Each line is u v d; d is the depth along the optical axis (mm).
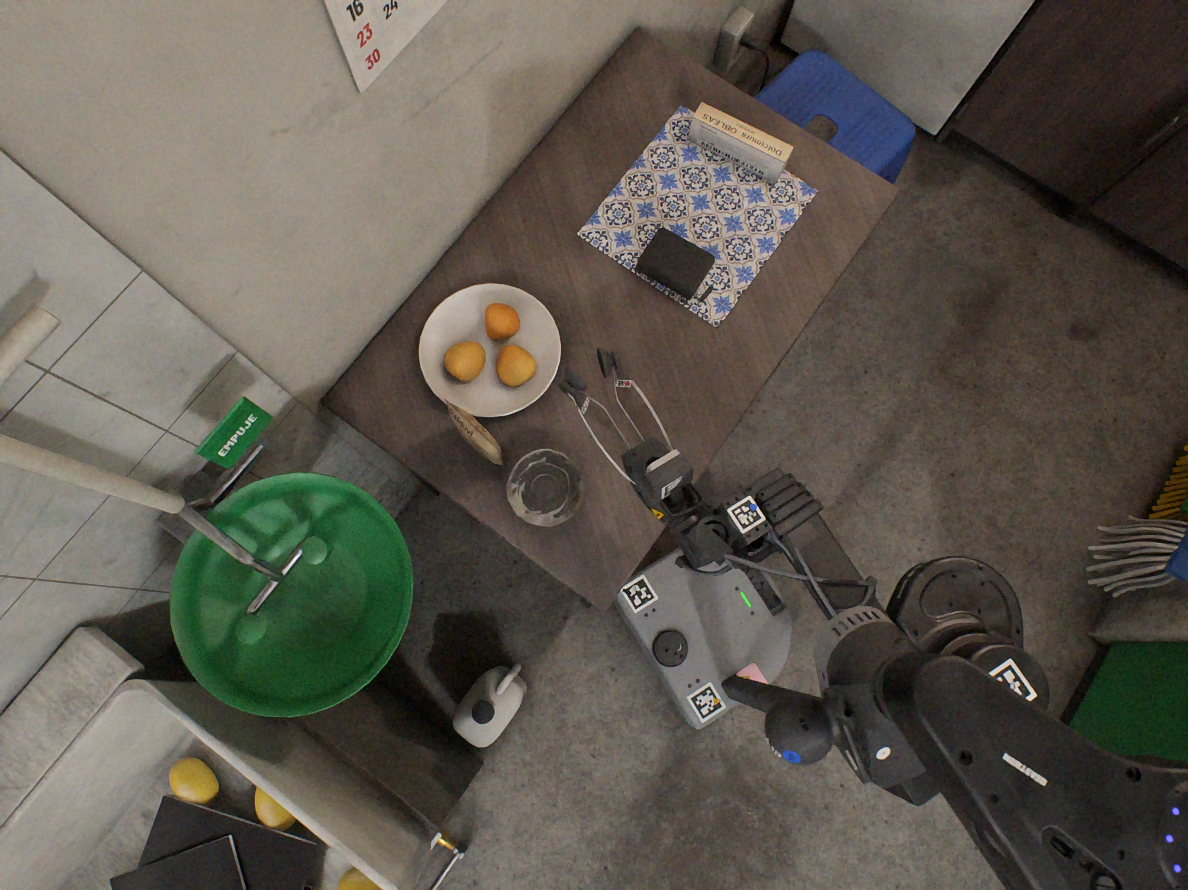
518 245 1202
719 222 1215
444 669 1770
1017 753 412
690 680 1619
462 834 1690
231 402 929
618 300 1184
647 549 1097
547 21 1039
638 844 1692
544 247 1202
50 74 518
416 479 1804
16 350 562
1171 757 1395
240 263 801
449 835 1689
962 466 1901
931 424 1924
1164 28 1522
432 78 893
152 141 619
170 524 939
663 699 1762
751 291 1191
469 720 1525
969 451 1910
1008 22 1701
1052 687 1783
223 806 1132
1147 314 2003
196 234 723
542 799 1709
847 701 498
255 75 668
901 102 2051
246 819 1091
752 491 840
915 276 2016
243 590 954
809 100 1602
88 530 841
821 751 542
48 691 912
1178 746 1397
